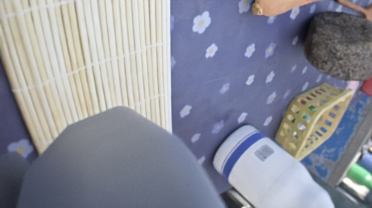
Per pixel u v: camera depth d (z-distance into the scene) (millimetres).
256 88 390
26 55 164
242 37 319
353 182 1496
